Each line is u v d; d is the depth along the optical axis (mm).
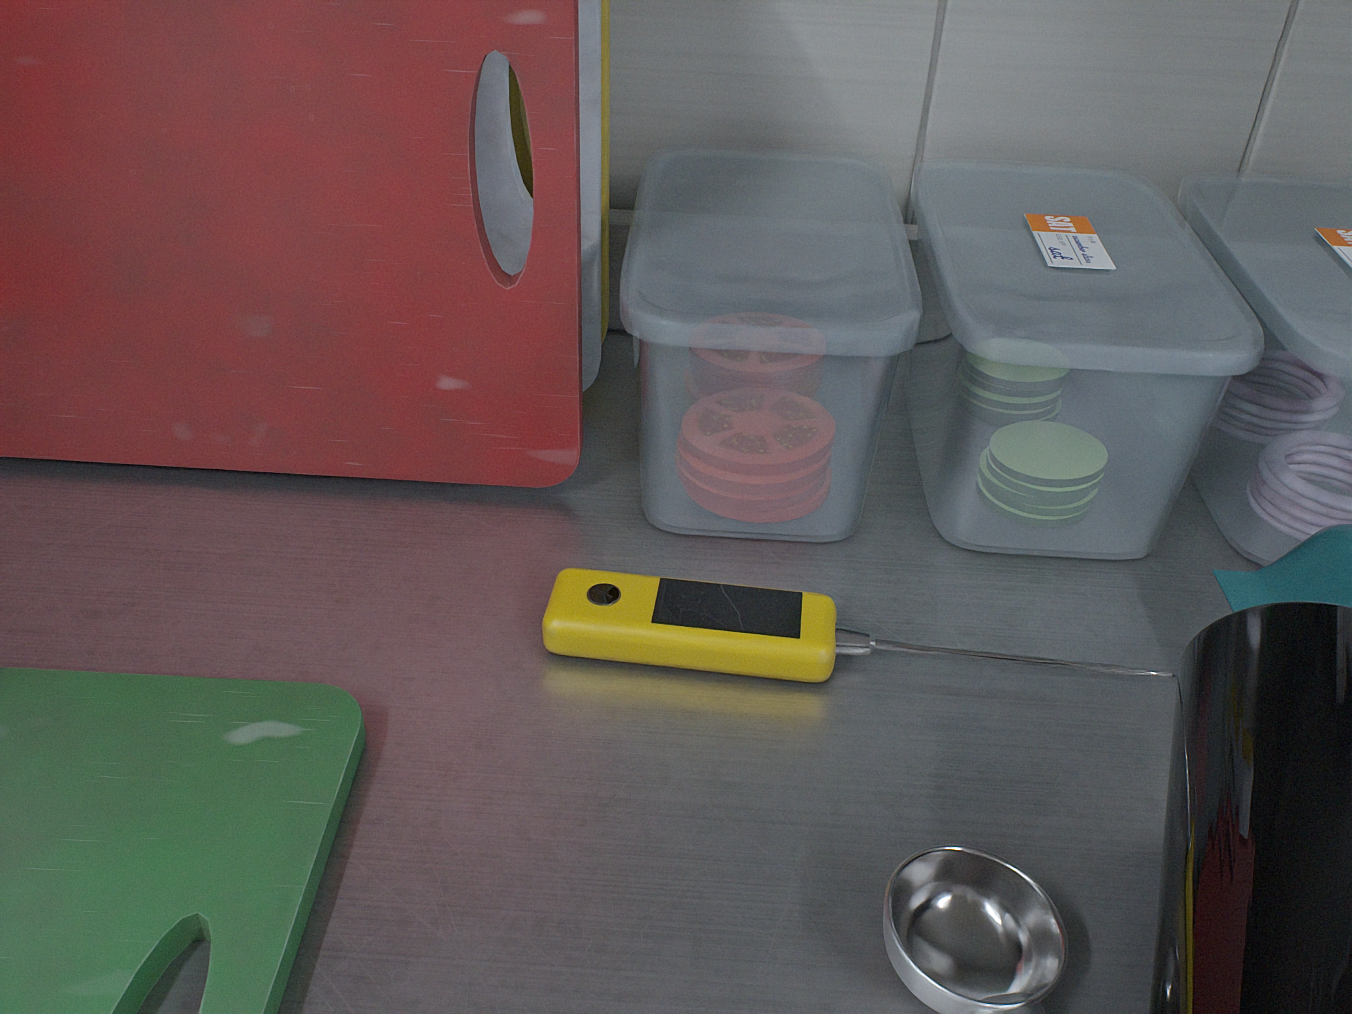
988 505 494
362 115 408
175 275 446
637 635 408
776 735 394
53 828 341
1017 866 329
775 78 565
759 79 565
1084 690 415
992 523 493
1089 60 553
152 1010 309
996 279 589
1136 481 521
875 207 598
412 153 415
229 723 375
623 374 582
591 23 456
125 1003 302
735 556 470
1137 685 418
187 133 415
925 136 577
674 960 326
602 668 416
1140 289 587
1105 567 472
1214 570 434
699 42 557
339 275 443
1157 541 487
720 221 584
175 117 412
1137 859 358
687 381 557
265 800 351
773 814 367
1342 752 286
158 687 387
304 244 436
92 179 427
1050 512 481
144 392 477
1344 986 248
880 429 549
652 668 417
